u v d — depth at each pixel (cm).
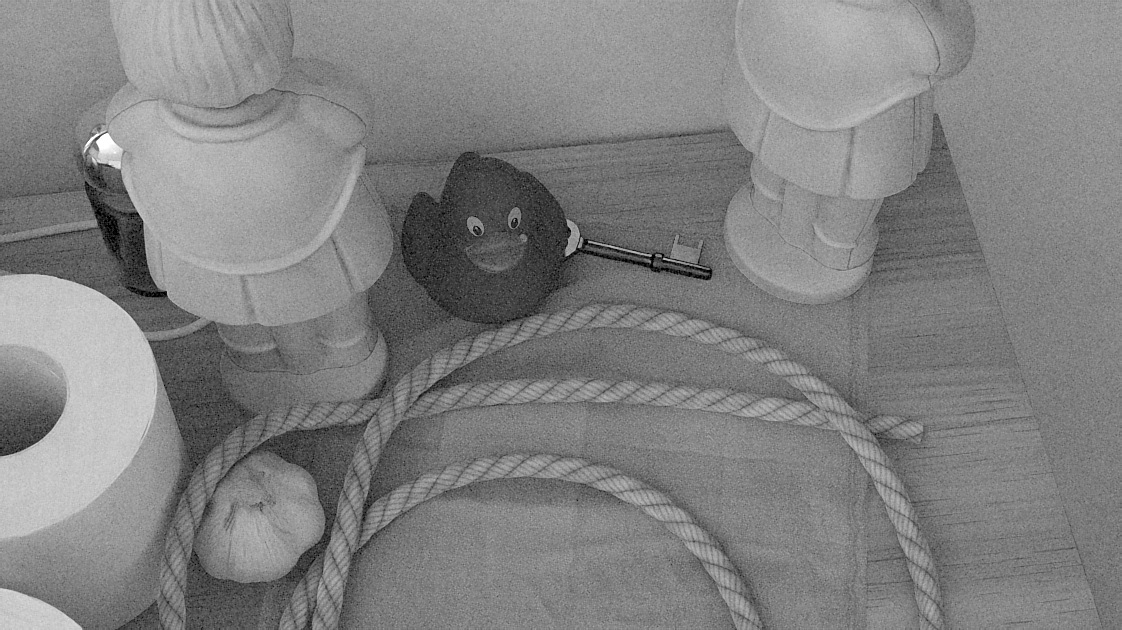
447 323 73.7
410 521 68.4
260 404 70.1
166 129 57.6
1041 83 80.6
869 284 75.2
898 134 64.5
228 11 52.1
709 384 72.1
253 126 56.9
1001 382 72.5
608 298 74.4
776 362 71.0
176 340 73.1
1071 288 95.9
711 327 72.5
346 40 72.4
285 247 59.9
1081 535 123.8
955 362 73.0
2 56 70.6
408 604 66.4
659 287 74.8
